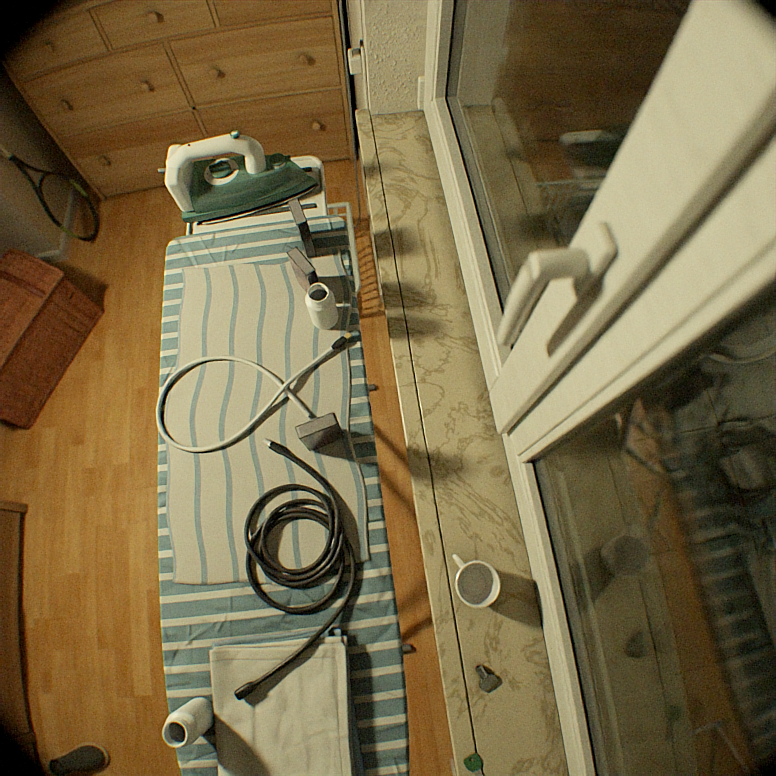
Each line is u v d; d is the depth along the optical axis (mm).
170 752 1294
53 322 1578
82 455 1604
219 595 658
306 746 577
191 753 585
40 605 1428
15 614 1367
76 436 1627
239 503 702
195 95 1596
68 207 1911
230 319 806
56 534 1509
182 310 811
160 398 749
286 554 679
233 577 666
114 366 1720
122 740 1297
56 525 1520
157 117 1650
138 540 1511
